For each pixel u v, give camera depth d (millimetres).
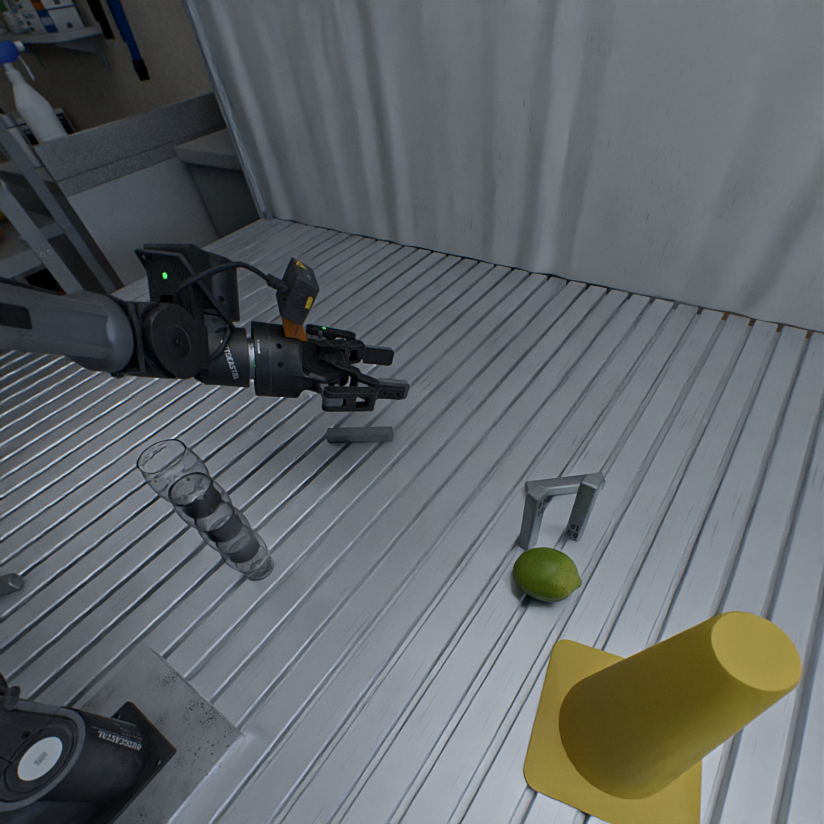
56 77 2310
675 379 647
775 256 655
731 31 528
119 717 403
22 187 1386
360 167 940
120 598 499
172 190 1483
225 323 403
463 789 360
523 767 366
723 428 579
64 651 465
